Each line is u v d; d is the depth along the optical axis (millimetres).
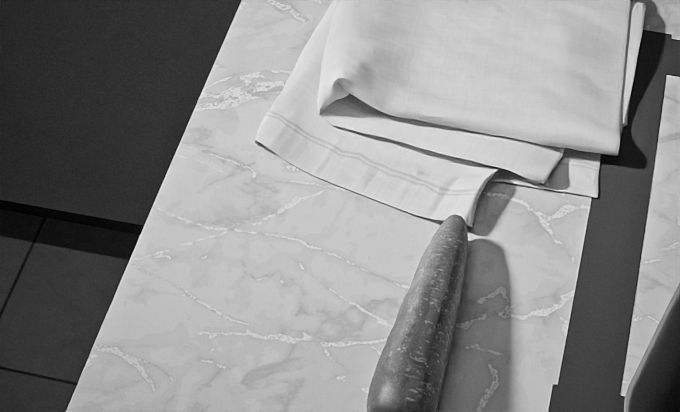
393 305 845
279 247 874
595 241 870
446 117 910
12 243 1849
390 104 916
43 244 1846
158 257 872
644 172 903
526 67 941
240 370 819
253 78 965
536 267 859
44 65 1540
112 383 816
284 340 832
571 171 903
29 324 1767
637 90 948
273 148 913
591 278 852
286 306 847
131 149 1617
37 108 1601
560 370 812
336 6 987
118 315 846
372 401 765
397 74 933
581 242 870
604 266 858
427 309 798
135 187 1671
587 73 942
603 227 876
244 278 861
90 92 1557
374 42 941
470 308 842
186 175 913
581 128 904
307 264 866
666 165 907
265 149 925
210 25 1431
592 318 834
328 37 946
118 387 814
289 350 827
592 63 948
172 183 909
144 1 1426
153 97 1538
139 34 1466
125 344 833
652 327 829
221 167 916
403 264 864
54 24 1485
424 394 762
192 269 866
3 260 1832
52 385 1710
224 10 1410
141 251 876
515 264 861
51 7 1465
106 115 1581
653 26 987
